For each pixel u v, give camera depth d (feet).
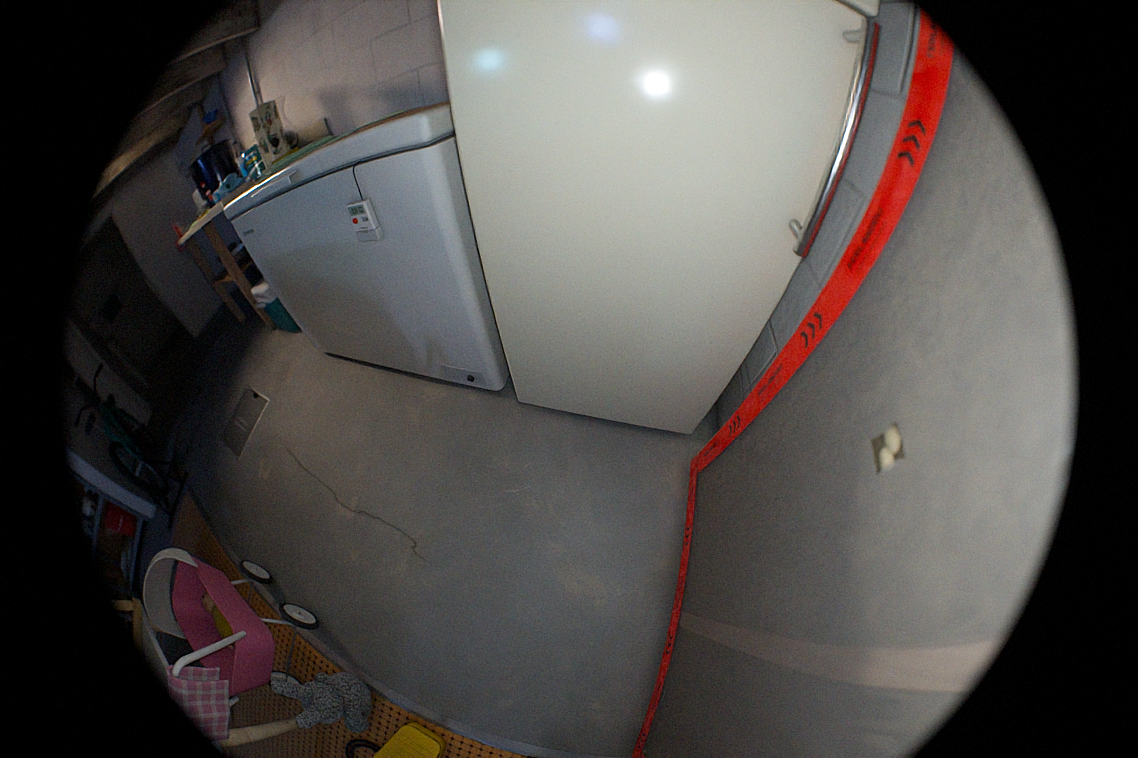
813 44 0.380
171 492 1.992
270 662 0.898
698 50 0.607
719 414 3.092
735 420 1.935
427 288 2.143
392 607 1.994
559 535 2.498
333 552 2.220
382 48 1.660
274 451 2.818
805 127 0.692
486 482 2.783
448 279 2.025
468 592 2.165
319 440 2.966
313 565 2.090
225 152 1.731
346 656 1.579
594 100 0.894
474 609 2.076
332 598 1.925
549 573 2.296
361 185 1.425
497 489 2.745
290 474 2.664
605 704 1.550
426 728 1.255
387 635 1.816
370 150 1.206
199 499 2.134
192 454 2.546
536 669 1.768
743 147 0.883
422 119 1.071
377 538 2.380
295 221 1.695
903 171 0.418
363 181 1.400
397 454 2.922
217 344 4.229
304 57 1.405
